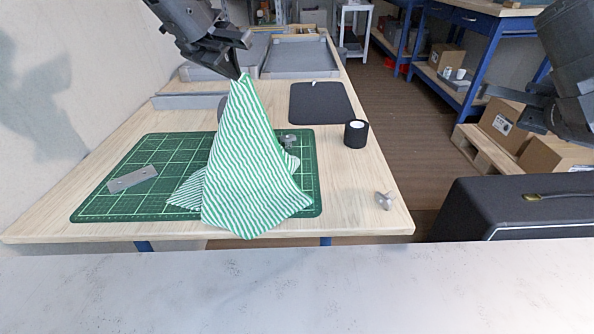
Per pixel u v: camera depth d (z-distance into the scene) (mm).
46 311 296
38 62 502
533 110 265
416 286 306
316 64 1087
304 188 483
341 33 3354
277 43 1398
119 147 620
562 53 172
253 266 333
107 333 276
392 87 2920
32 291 315
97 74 647
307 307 291
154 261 343
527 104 276
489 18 1674
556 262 325
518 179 898
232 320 283
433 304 290
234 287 312
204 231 415
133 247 765
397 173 1731
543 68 1775
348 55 3530
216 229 417
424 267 325
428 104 2547
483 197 835
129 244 748
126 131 681
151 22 889
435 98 2653
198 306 296
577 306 284
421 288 304
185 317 287
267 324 279
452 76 2451
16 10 466
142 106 804
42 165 505
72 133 572
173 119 728
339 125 673
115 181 507
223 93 780
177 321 284
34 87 493
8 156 447
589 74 160
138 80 809
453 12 2064
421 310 285
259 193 461
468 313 281
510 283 306
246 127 421
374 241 1314
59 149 541
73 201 478
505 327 270
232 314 288
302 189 481
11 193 450
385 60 3512
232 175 456
